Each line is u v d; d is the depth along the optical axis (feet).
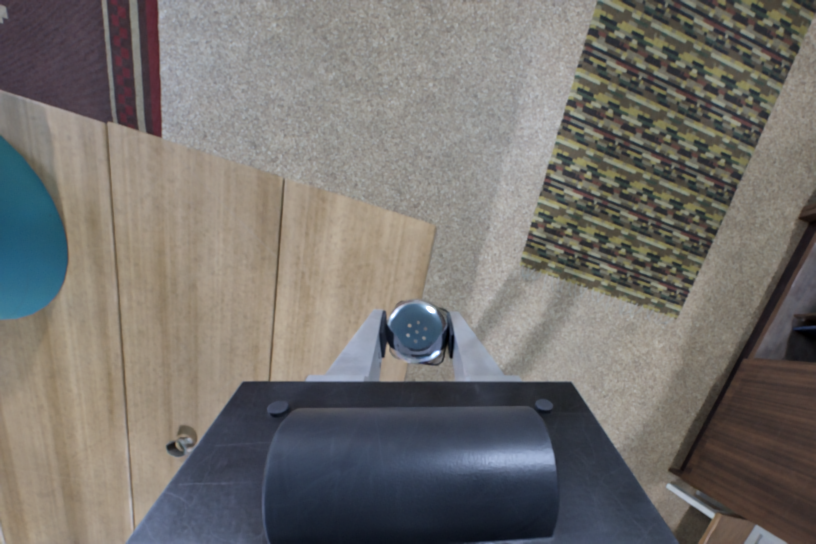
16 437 1.017
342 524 0.191
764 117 2.922
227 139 2.709
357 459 0.195
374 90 2.673
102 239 0.861
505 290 3.264
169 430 1.045
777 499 2.819
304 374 1.017
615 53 2.696
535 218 3.058
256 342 0.975
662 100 2.825
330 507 0.188
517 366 3.534
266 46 2.536
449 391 0.341
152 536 0.199
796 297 3.184
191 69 2.549
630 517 0.236
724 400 3.512
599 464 0.275
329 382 0.337
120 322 0.936
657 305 3.415
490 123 2.802
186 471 0.238
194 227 0.867
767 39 2.737
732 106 2.877
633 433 3.913
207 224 0.867
